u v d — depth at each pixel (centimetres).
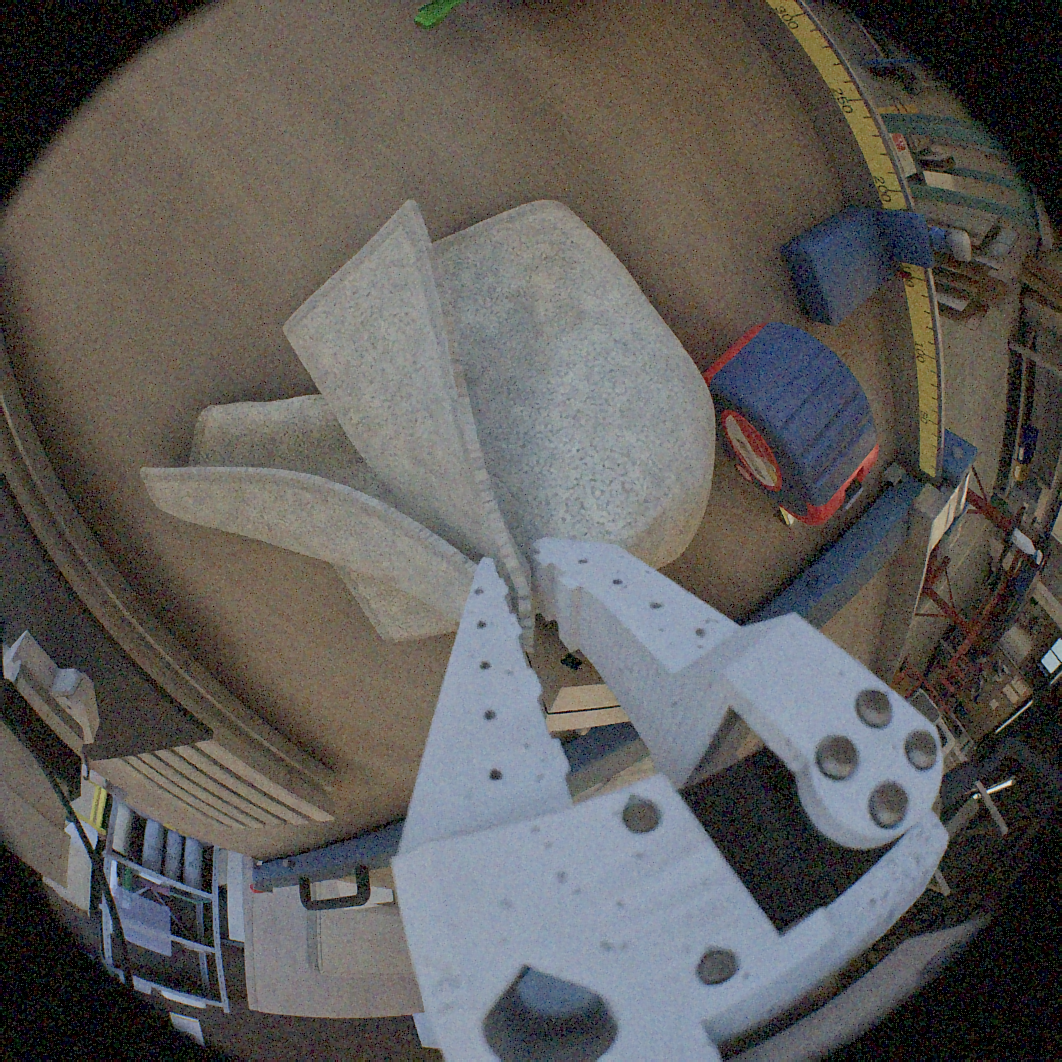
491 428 11.6
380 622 17.9
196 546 15.0
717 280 14.6
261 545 15.9
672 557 12.0
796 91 9.0
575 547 9.4
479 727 5.6
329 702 21.7
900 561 29.8
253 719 20.4
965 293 64.3
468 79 8.6
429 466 10.7
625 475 10.4
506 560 8.5
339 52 6.6
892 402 20.7
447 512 11.6
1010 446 210.8
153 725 13.8
